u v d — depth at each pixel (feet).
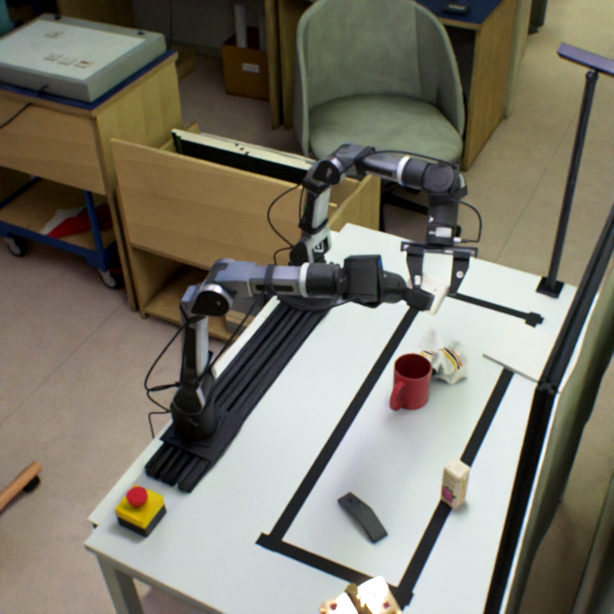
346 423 5.938
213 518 5.355
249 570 5.062
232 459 5.717
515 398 6.076
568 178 6.265
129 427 9.426
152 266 10.595
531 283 7.058
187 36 16.701
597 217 12.293
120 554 5.163
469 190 12.899
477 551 5.121
